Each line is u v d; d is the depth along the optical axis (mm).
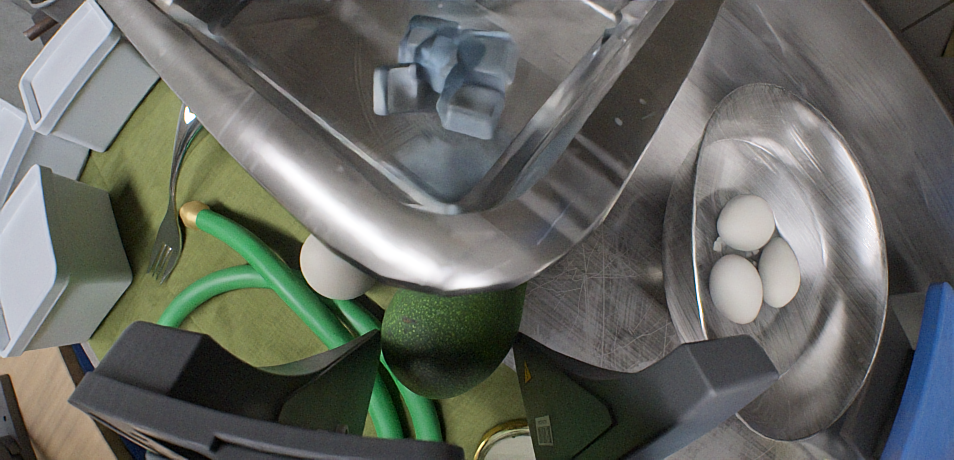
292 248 189
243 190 193
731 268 167
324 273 136
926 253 138
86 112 148
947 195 104
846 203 158
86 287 129
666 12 60
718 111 135
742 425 189
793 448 187
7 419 117
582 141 52
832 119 153
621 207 209
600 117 53
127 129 192
